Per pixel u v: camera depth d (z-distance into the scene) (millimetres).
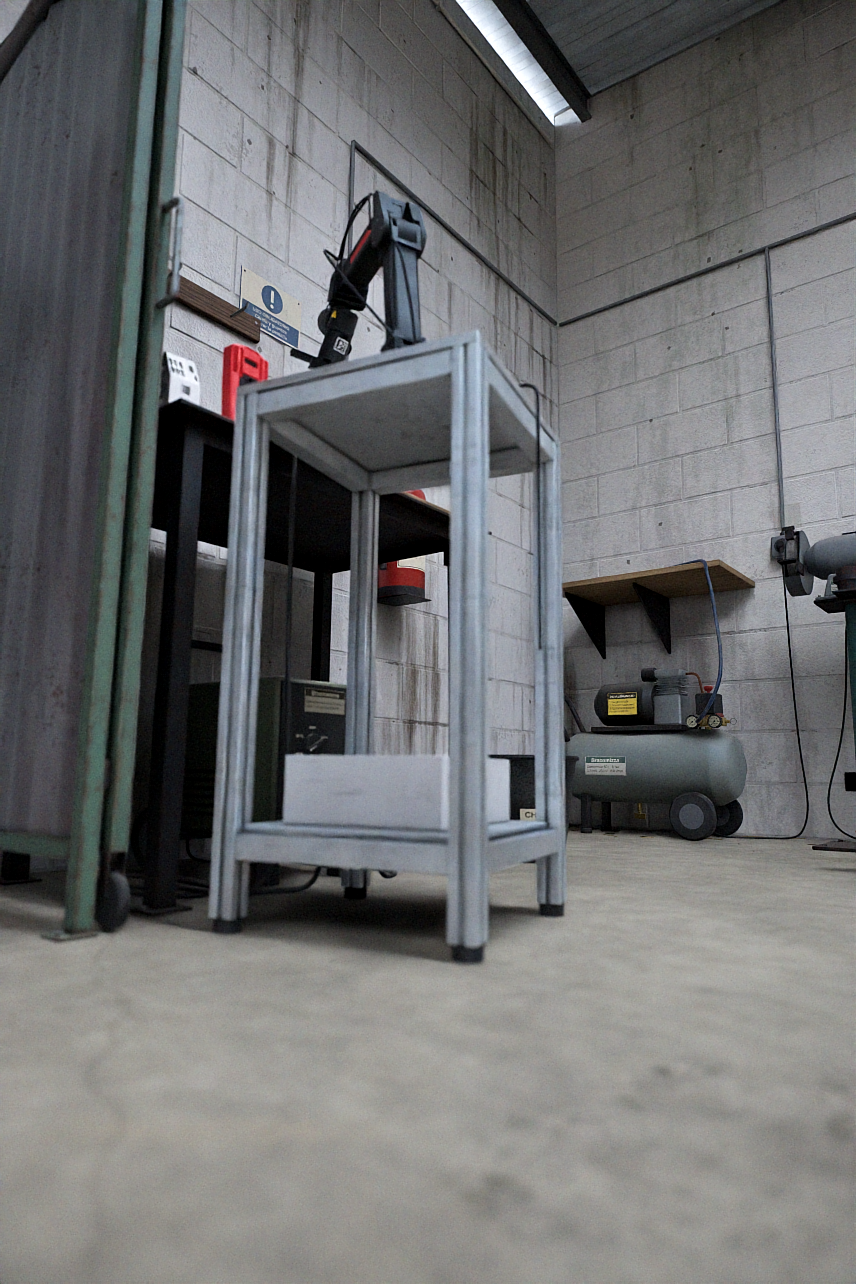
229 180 2372
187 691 1363
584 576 3705
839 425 3103
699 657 3323
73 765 1168
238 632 1187
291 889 1507
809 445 3163
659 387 3597
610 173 3909
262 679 1662
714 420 3418
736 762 2860
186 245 2227
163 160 1297
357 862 1050
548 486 1401
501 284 3587
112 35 1411
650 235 3725
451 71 3409
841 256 3182
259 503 1237
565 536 3796
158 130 1313
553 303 3978
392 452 1473
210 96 2344
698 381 3486
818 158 3289
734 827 3006
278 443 1344
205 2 2360
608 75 3954
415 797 1097
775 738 3098
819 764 2990
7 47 1176
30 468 1383
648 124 3811
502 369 1172
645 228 3747
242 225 2397
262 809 1606
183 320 2196
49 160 1513
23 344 1468
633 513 3594
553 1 3548
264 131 2508
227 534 2119
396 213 1483
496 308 3537
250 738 1182
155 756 1334
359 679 1506
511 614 3409
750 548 3253
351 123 2847
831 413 3130
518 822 1300
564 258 4010
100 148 1378
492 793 1250
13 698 1316
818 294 3219
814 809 2981
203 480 1725
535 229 3894
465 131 3458
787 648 3114
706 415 3443
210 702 1755
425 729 2877
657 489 3537
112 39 1409
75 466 1286
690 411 3493
